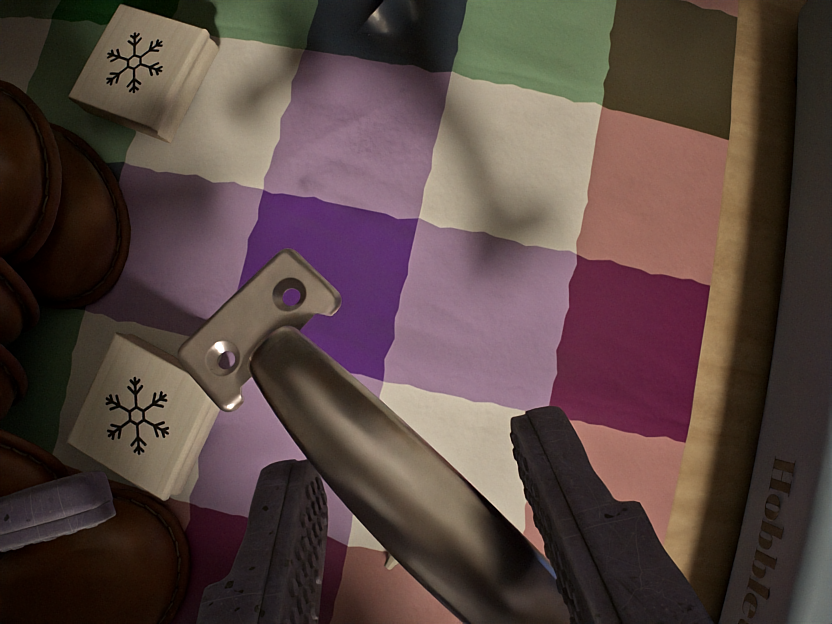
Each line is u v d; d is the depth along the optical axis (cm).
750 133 25.5
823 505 18.2
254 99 25.5
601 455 23.8
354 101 25.5
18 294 19.9
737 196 25.1
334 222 24.9
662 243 24.8
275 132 25.3
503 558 10.1
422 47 25.6
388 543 10.4
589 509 8.7
